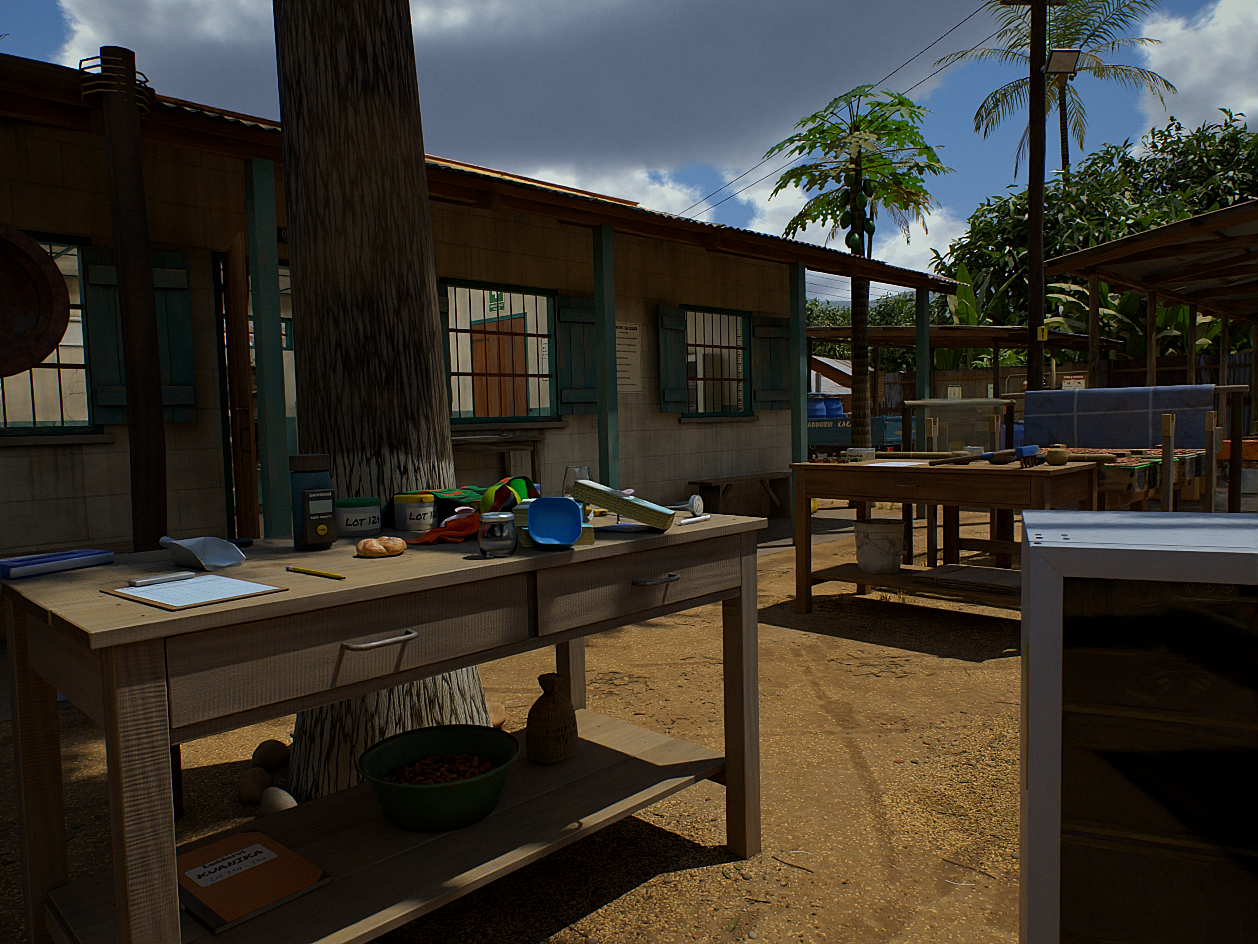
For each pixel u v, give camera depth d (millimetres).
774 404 8828
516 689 3381
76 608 1199
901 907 1834
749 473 8737
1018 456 3712
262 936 1411
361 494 2365
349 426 2355
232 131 3615
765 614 4540
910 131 9371
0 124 4314
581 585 1647
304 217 2345
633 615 1757
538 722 2072
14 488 4401
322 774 2384
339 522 1881
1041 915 1199
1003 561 5640
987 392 18703
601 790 1933
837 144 8535
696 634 4161
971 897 1865
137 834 1115
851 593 5010
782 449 9129
